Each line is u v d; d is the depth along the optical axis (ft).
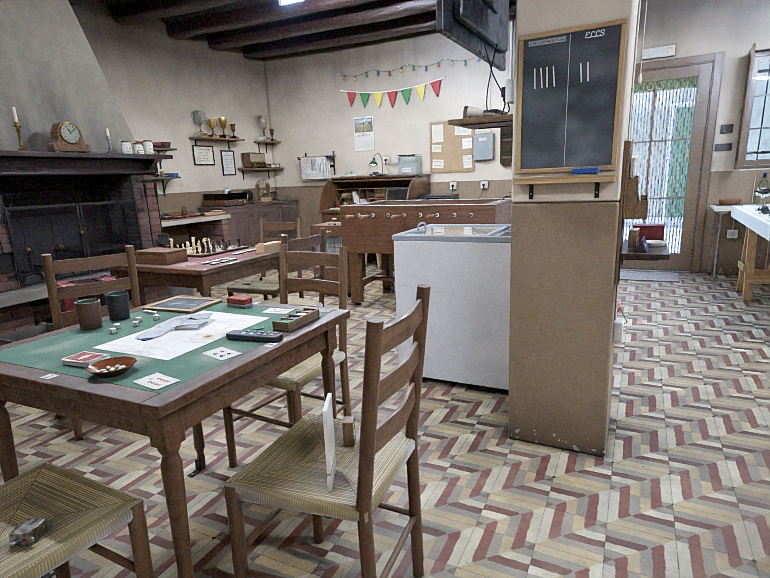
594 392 6.911
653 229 7.070
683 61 17.125
